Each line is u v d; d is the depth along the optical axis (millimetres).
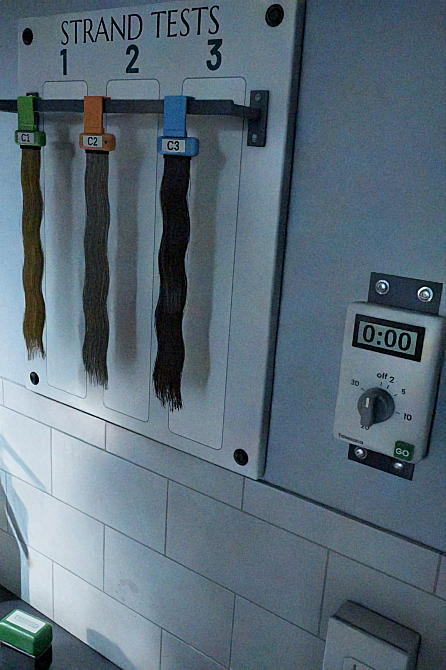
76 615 859
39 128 711
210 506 674
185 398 655
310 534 604
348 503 582
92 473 782
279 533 626
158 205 629
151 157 623
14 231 798
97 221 616
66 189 703
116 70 629
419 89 478
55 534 853
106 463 763
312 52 523
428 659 553
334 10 505
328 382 571
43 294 760
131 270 667
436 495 530
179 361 588
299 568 619
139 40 605
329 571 599
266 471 631
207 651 718
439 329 480
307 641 630
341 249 540
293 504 609
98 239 616
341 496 585
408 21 474
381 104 497
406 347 493
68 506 824
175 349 587
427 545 541
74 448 794
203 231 602
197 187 596
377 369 513
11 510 907
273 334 586
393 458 543
